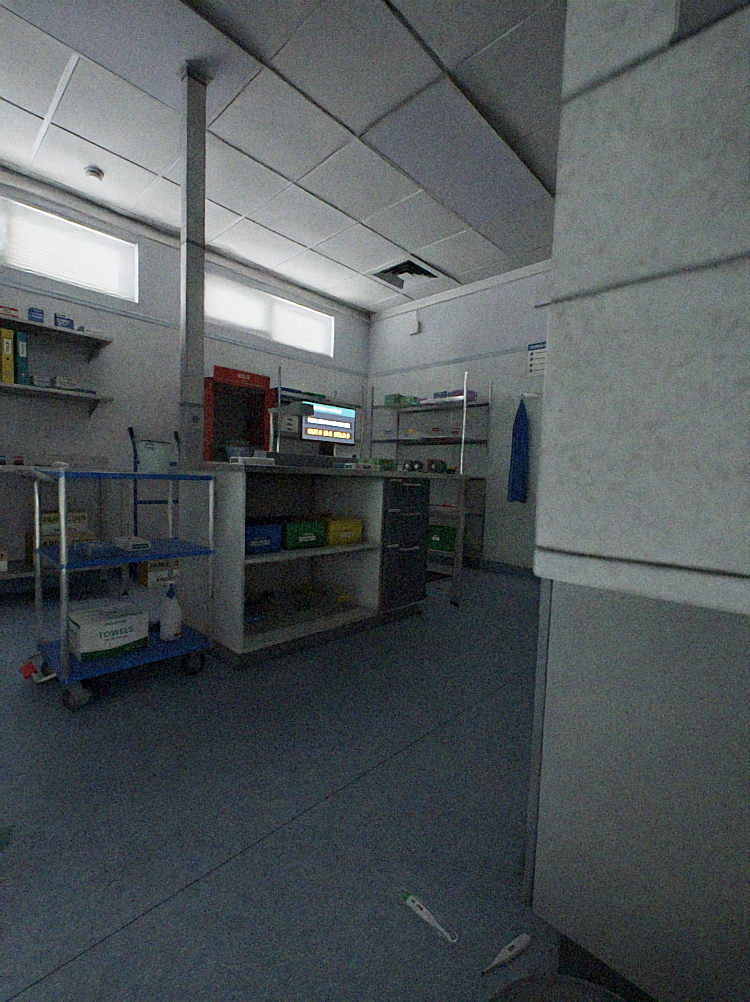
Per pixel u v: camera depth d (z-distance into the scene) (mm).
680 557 254
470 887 966
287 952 822
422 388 4806
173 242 3636
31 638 2272
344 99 2277
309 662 2096
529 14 1839
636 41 262
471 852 1057
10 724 1514
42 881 946
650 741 673
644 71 260
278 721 1588
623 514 273
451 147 2564
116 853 1021
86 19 1902
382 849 1057
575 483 292
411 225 3392
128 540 1828
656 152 257
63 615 1530
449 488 4603
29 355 3055
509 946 836
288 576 2793
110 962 795
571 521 295
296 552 2138
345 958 815
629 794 695
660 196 256
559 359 297
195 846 1047
